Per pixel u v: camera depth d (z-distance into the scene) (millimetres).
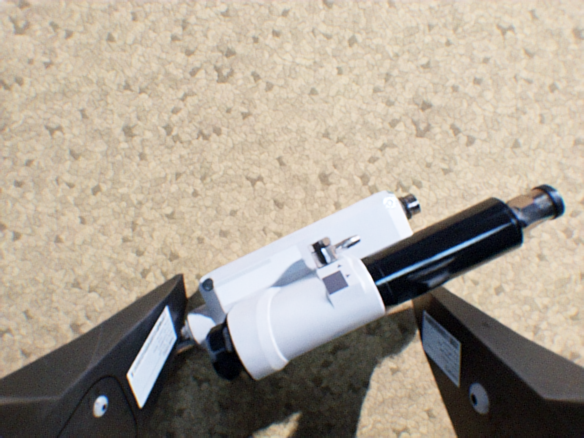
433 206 134
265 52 133
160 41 133
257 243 134
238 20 133
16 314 134
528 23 133
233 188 134
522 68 133
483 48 133
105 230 134
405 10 133
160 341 106
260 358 98
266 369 100
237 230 134
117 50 133
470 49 133
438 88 133
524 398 74
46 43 133
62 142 134
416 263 99
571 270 134
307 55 133
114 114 134
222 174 134
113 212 134
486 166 134
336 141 134
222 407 134
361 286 98
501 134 134
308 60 133
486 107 134
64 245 134
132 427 95
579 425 62
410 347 134
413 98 134
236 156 134
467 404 94
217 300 117
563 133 134
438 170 134
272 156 134
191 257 134
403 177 134
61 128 134
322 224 118
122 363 89
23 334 134
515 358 80
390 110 134
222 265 134
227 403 134
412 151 134
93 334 90
